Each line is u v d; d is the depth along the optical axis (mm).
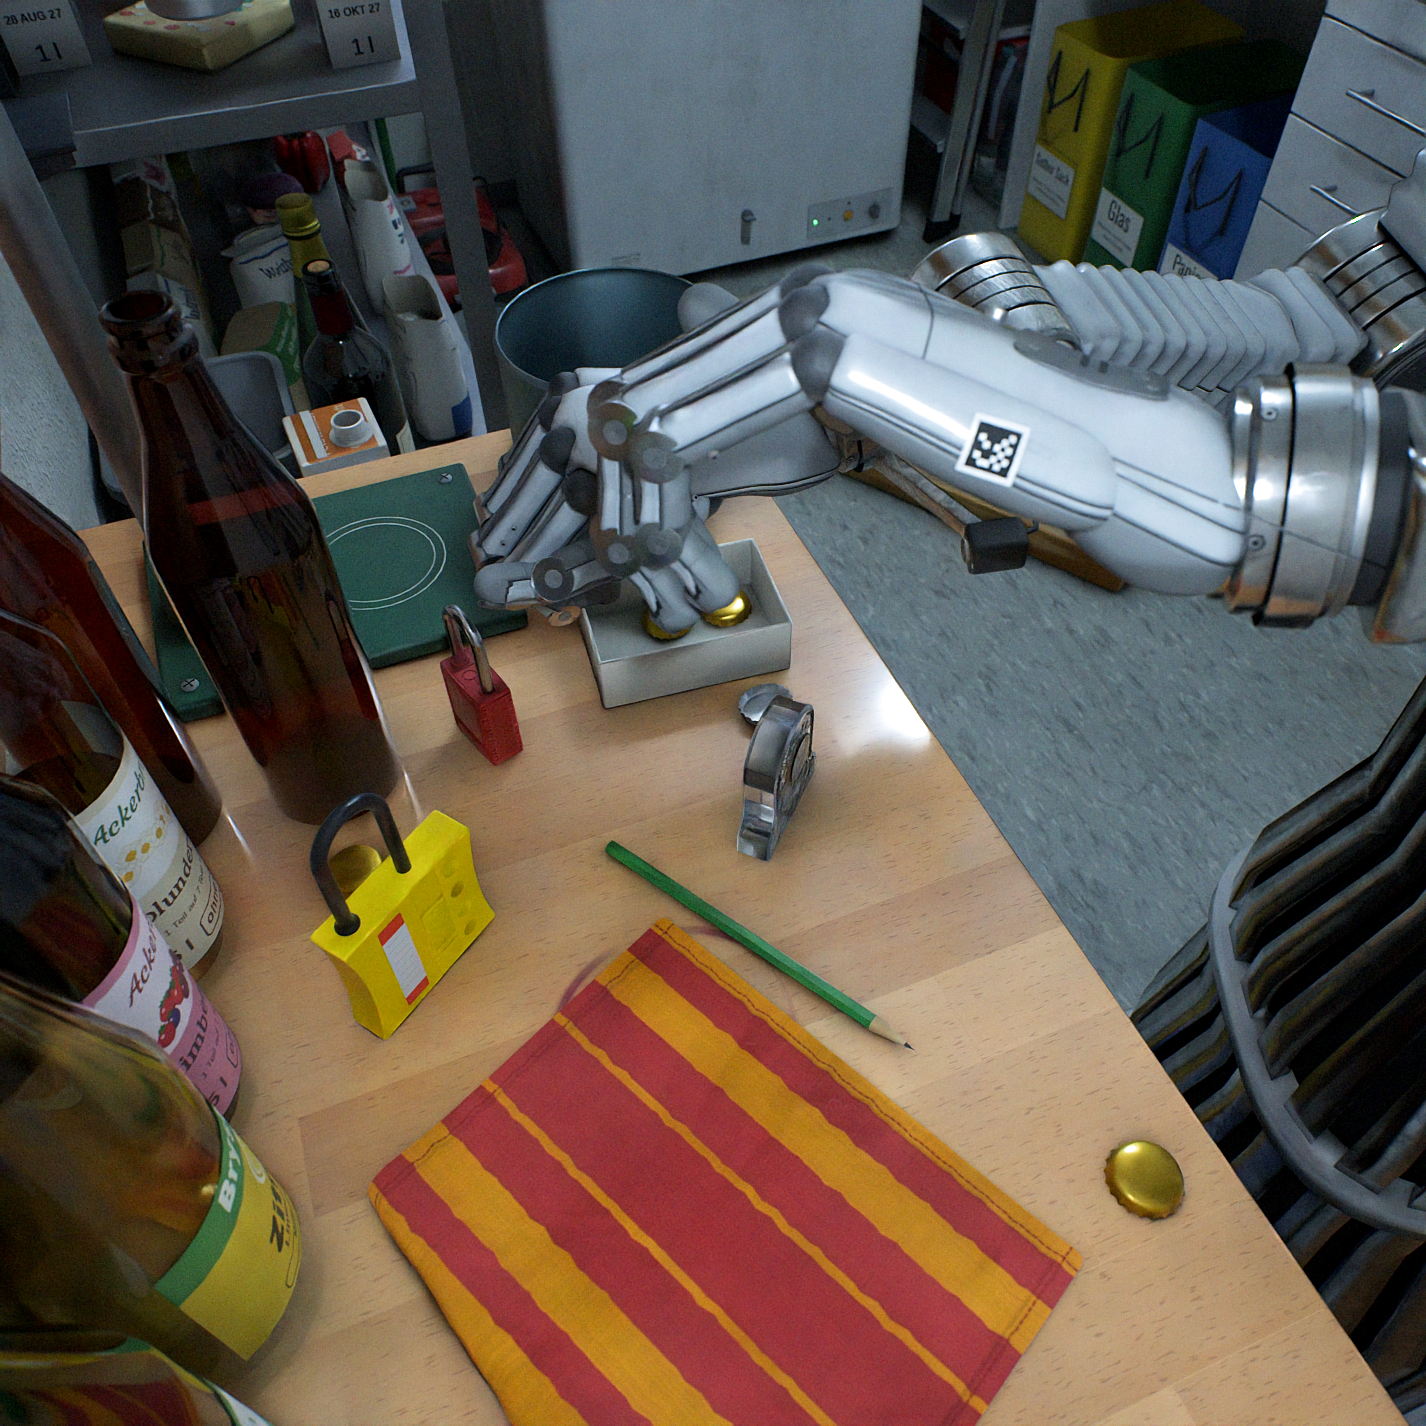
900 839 573
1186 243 2309
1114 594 2009
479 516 532
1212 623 1961
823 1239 451
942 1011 514
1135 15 2561
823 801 588
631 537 338
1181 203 2290
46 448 895
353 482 758
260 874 564
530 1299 435
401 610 664
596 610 671
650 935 538
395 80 1096
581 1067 497
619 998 517
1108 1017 511
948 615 1981
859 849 569
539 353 731
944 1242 450
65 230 1077
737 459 500
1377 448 270
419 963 504
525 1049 503
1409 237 629
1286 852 786
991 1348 427
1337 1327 432
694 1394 417
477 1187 464
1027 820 1704
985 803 1725
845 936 538
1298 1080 775
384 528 710
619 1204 461
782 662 642
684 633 659
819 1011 514
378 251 1555
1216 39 2538
